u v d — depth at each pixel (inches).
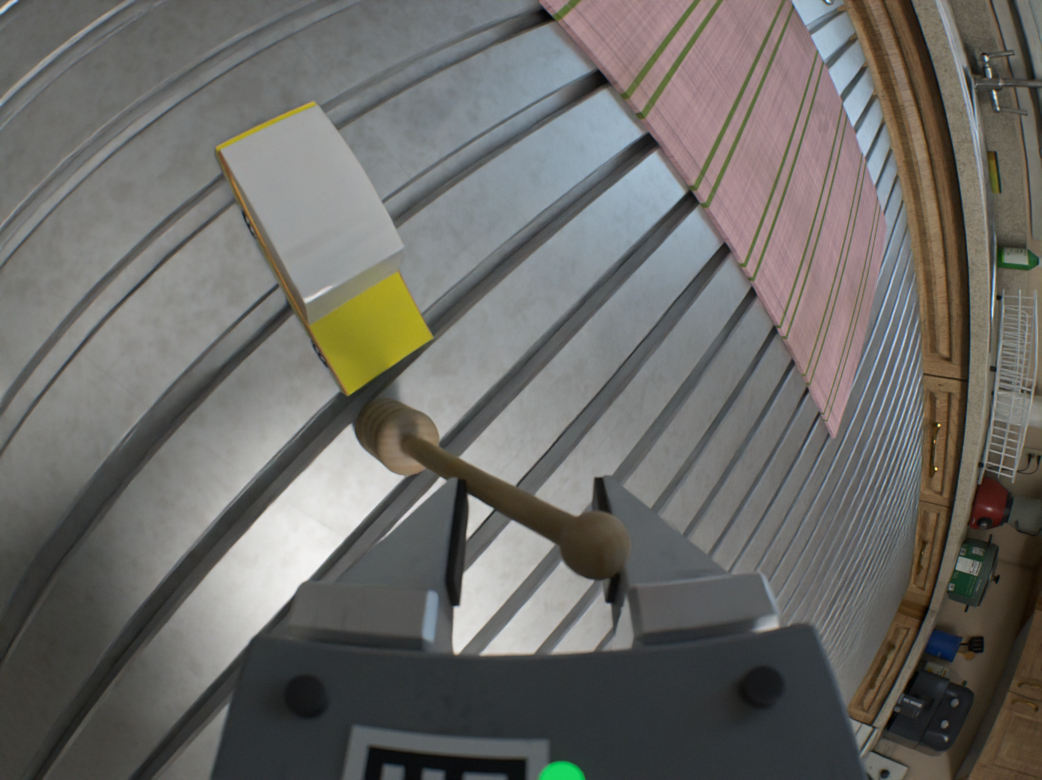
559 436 8.55
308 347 5.87
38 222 3.73
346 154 4.87
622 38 7.93
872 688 47.84
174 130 4.34
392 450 5.65
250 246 5.23
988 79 24.70
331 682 2.13
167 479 4.93
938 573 45.86
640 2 8.08
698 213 9.97
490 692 2.15
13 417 3.81
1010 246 35.54
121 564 4.55
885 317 19.62
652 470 10.11
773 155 11.47
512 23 7.24
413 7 5.77
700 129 9.51
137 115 4.20
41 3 2.49
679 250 9.72
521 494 3.99
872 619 31.87
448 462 4.85
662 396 9.96
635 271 9.04
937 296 27.72
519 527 8.25
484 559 7.91
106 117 3.74
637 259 9.25
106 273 4.18
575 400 8.58
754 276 11.32
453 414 7.24
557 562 8.94
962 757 42.62
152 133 4.18
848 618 25.12
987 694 47.56
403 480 7.40
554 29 7.22
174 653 4.98
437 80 6.25
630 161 8.99
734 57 10.11
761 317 12.01
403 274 6.48
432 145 6.40
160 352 4.74
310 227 4.67
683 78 9.04
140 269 4.77
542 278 7.83
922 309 29.46
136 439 4.99
